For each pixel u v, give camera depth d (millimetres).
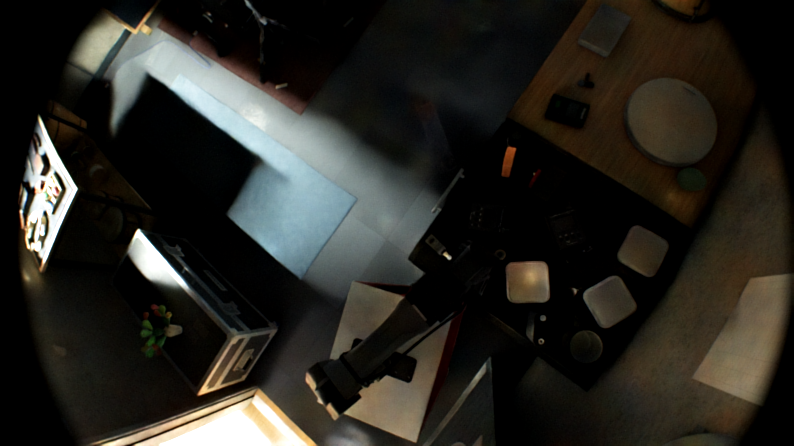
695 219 826
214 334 1584
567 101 919
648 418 570
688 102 844
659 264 824
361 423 1849
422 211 1931
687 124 838
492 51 1964
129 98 2661
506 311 908
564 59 960
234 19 2266
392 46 2119
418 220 1929
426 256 976
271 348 2030
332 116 2146
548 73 966
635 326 866
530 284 891
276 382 1994
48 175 1534
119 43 2776
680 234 832
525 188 939
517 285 898
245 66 2370
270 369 2014
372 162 2040
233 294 1919
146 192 2444
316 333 1977
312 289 2019
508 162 848
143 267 1746
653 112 863
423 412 941
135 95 2645
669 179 854
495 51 1960
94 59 2661
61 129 2265
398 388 966
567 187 914
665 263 832
